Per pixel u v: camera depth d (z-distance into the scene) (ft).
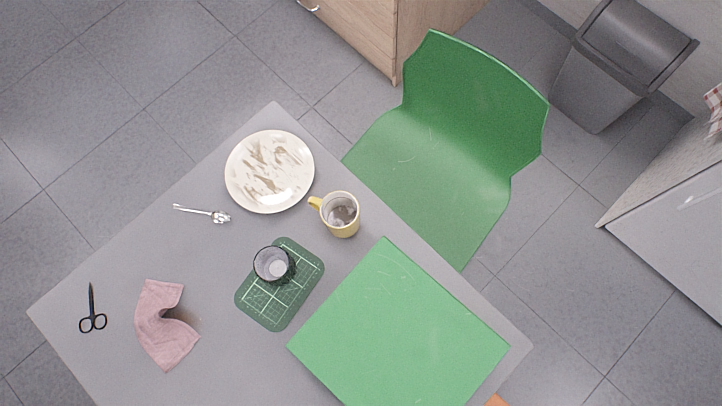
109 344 3.088
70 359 3.065
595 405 5.164
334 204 3.232
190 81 6.423
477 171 4.344
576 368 5.277
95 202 5.946
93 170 6.072
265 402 2.969
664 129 6.092
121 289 3.190
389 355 2.822
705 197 3.817
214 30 6.653
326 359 2.840
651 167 5.635
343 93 6.328
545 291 5.527
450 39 3.487
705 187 3.936
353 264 3.211
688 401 5.159
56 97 6.390
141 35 6.651
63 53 6.589
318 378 2.818
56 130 6.247
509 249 5.678
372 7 5.101
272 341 3.075
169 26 6.686
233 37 6.614
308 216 3.314
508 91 3.552
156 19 6.724
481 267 5.622
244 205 3.282
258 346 3.067
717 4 4.718
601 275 5.569
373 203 3.333
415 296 2.893
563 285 5.543
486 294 5.530
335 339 2.864
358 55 6.493
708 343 5.328
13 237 5.834
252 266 3.219
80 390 5.305
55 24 6.731
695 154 4.254
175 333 3.074
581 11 6.012
